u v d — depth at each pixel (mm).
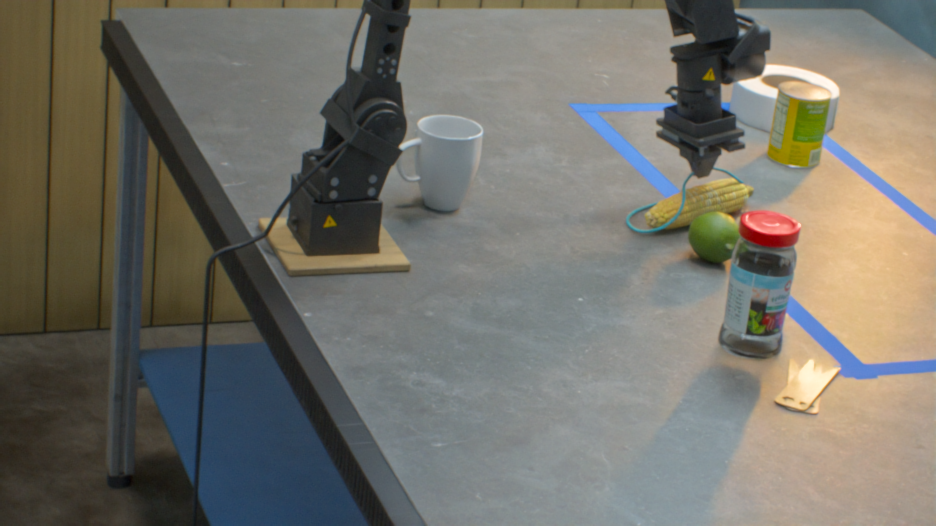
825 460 2301
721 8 2718
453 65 3303
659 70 3404
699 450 2286
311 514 3196
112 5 3907
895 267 2802
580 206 2856
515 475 2189
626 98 3265
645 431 2309
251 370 3582
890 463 2313
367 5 2533
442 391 2334
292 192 2540
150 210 4103
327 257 2584
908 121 3332
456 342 2445
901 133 3278
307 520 3179
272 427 3417
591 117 3170
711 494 2204
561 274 2651
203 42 3255
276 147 2910
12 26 3855
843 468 2290
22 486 3623
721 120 2773
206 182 2779
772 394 2426
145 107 3039
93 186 4040
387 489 2138
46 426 3813
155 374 3528
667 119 2818
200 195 2756
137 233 3469
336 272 2567
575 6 4256
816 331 2593
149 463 3743
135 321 3533
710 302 2631
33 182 3993
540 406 2331
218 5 3981
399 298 2531
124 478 3650
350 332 2435
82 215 4056
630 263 2707
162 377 3522
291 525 3161
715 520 2157
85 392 3942
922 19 3772
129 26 3279
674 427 2326
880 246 2860
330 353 2382
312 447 3376
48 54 3901
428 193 2769
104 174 4044
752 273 2453
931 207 3013
